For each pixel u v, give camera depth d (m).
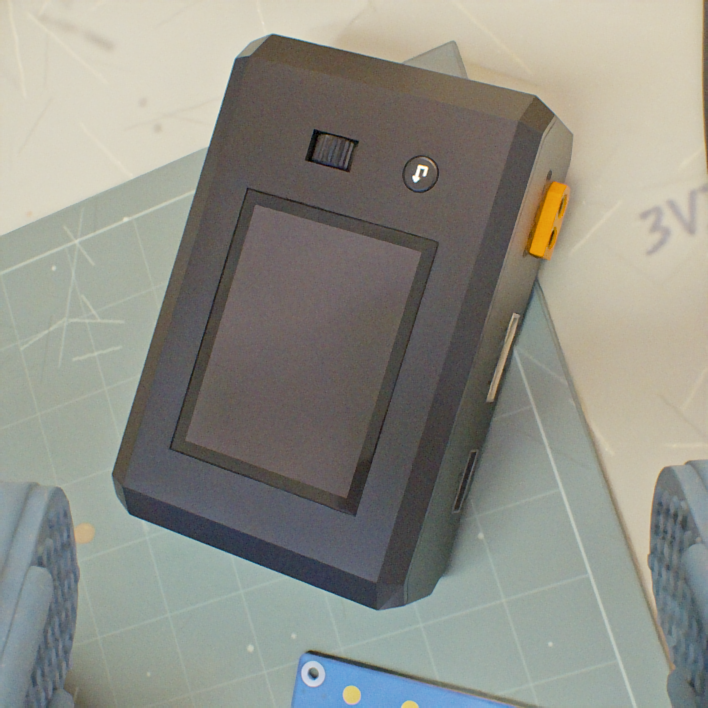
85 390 0.331
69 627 0.200
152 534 0.322
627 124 0.294
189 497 0.279
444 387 0.263
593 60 0.298
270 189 0.277
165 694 0.318
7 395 0.338
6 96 0.347
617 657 0.285
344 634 0.305
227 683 0.313
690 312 0.287
